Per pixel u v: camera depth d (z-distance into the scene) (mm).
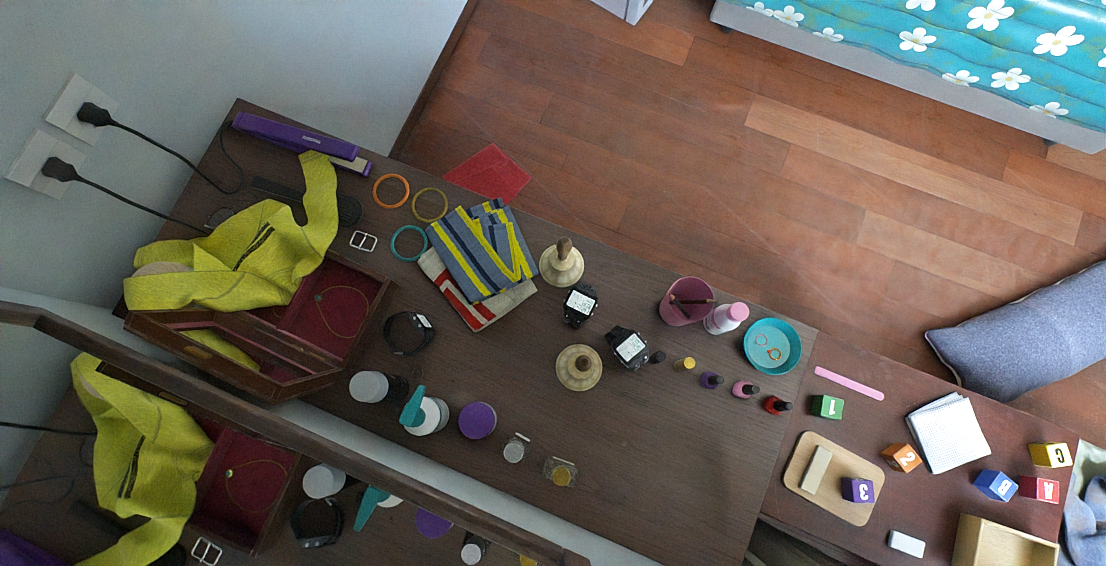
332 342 942
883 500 1008
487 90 1987
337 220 968
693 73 1986
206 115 1063
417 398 765
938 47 1614
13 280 836
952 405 1028
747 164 1913
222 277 905
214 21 996
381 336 955
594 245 981
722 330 890
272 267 940
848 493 977
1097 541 1174
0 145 748
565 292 965
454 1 1888
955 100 1809
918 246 1842
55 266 891
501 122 1961
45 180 815
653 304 958
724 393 925
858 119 1938
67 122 813
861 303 1806
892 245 1844
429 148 1946
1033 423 1031
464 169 1920
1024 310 1698
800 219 1868
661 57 2001
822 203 1878
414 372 942
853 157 1910
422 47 1798
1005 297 1802
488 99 1980
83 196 890
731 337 944
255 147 1032
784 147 1922
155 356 803
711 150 1925
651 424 917
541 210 1892
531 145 1941
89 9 788
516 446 755
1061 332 1645
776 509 1008
